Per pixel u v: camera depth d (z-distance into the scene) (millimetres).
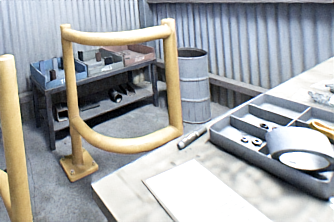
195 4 2558
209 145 648
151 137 1399
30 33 2494
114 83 2974
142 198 507
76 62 2266
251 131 666
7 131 926
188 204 479
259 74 2076
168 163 598
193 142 666
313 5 1713
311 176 516
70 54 1701
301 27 1785
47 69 2399
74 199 1487
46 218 1379
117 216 473
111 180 562
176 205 479
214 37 2415
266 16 1978
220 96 2412
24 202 953
